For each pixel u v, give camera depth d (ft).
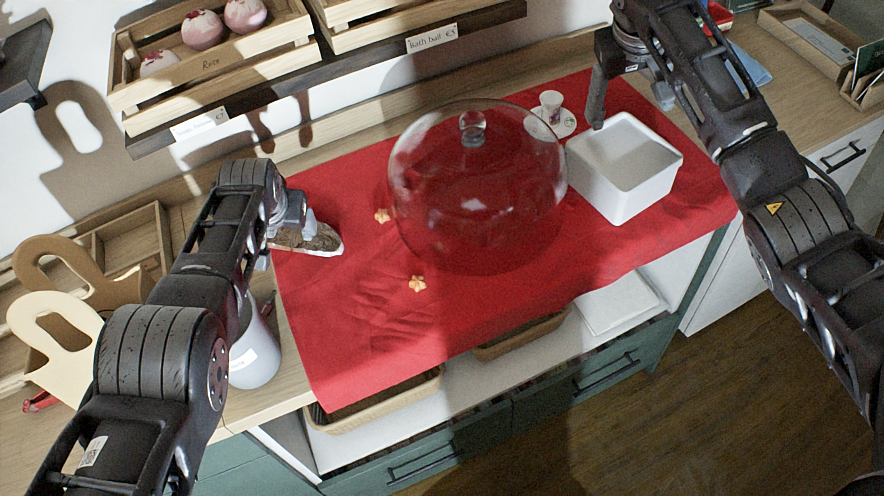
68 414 2.609
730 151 1.520
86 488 0.827
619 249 2.930
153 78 2.129
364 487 4.278
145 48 2.583
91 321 1.951
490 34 3.629
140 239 3.291
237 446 2.871
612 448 5.104
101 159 3.022
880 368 0.775
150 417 1.013
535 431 5.299
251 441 2.895
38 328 1.831
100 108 2.794
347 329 2.801
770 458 4.795
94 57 2.569
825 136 3.321
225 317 1.434
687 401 5.289
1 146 2.614
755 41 4.023
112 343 1.107
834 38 3.987
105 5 2.404
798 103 3.539
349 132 3.683
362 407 4.142
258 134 3.436
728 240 4.187
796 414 5.015
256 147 3.440
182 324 1.169
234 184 1.996
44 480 0.814
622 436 5.164
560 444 5.192
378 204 3.290
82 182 3.061
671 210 3.056
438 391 4.259
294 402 2.627
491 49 3.729
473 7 2.567
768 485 4.638
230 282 1.536
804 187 1.356
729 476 4.763
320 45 2.527
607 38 2.027
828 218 1.269
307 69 2.414
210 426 1.200
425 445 4.086
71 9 2.324
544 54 3.888
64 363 2.040
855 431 4.777
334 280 2.990
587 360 4.357
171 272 1.506
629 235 2.975
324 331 2.806
